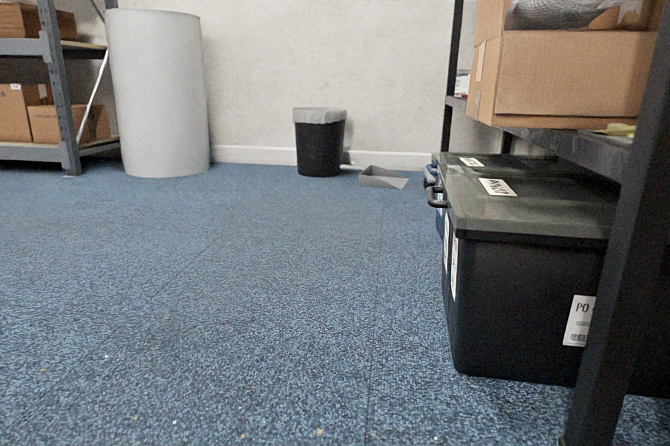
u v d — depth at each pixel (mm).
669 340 654
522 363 709
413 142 2371
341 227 1462
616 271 486
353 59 2280
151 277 1072
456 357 739
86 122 2208
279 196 1827
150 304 946
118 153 2598
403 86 2290
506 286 666
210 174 2208
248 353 786
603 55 629
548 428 630
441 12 2160
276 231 1411
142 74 1959
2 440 589
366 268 1149
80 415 635
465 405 671
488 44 722
